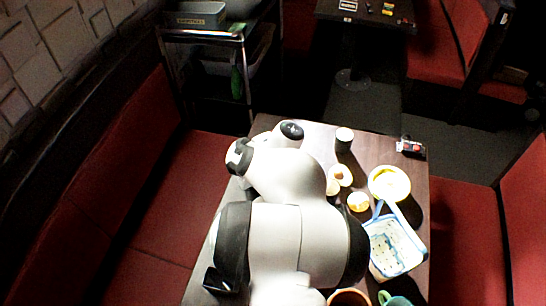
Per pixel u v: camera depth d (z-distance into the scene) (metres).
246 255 0.347
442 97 2.135
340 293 0.730
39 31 0.799
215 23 1.319
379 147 1.196
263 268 0.347
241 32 1.264
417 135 2.213
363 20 1.869
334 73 2.676
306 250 0.358
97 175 1.008
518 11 3.873
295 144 0.760
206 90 1.733
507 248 1.172
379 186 1.039
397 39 3.068
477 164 2.034
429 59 2.063
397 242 0.900
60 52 0.899
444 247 1.207
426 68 2.003
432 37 2.270
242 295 0.859
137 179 1.270
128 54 1.089
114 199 1.127
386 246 0.936
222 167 1.496
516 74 1.830
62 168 0.875
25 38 0.746
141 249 1.234
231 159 0.718
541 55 3.057
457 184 1.407
